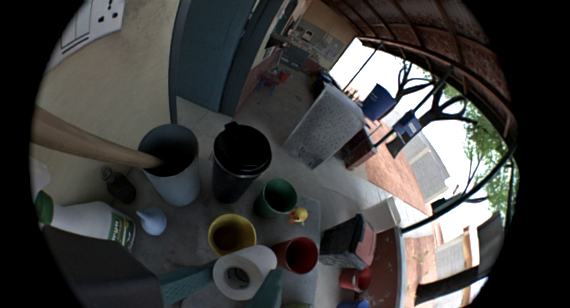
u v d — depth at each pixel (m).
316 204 0.410
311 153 1.521
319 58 4.121
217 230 0.253
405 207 2.555
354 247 0.711
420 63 1.258
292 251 0.279
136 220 0.176
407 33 1.000
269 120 1.883
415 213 2.816
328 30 3.246
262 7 0.680
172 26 0.150
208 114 1.470
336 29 3.143
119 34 0.056
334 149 1.344
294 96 2.777
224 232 0.257
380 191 2.238
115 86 0.109
